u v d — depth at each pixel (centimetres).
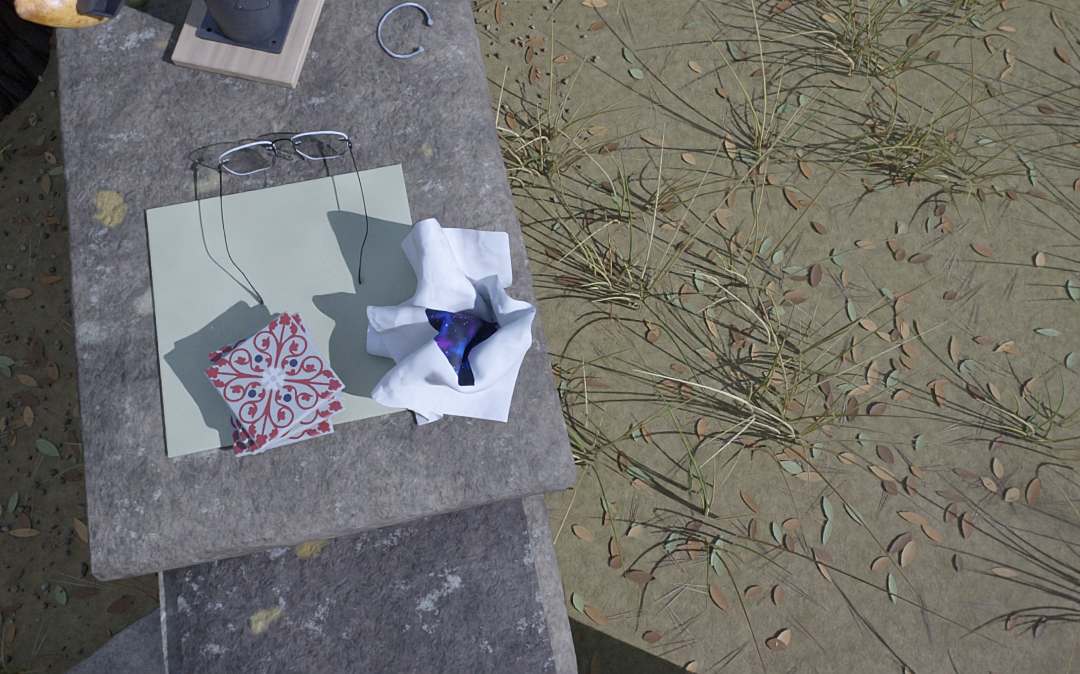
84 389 75.5
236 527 72.4
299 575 78.5
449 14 87.1
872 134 152.0
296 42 84.3
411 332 72.2
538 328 78.6
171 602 79.2
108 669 128.8
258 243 79.3
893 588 140.9
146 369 76.1
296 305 77.6
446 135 83.2
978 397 150.1
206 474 73.6
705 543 141.4
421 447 74.5
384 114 83.7
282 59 83.7
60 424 146.5
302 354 71.5
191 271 78.4
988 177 159.4
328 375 71.1
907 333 153.3
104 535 72.0
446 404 74.3
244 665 76.3
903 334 153.2
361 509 72.9
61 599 138.3
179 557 72.2
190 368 75.8
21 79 162.2
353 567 78.8
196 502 72.9
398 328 72.3
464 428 75.1
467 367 71.1
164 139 82.6
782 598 140.1
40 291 153.2
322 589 78.2
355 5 87.2
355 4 87.2
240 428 70.5
